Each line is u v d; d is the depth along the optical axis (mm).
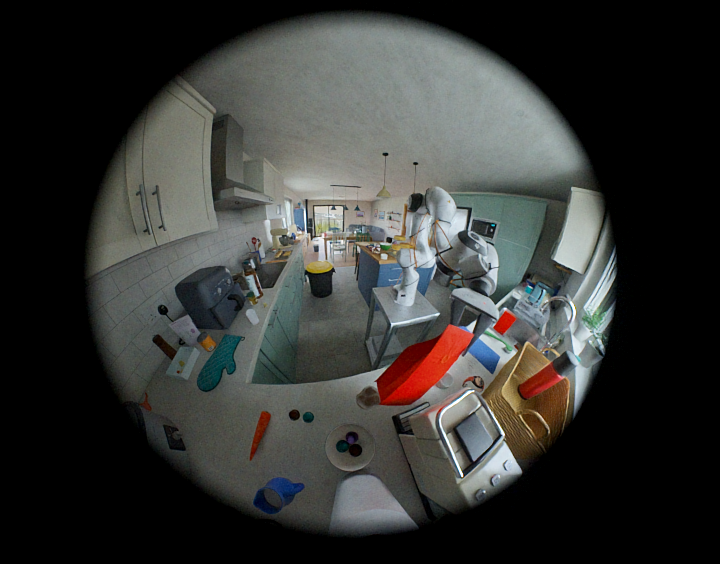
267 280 971
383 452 145
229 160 508
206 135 202
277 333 773
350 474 89
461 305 220
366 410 265
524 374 164
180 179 187
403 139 883
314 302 2104
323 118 630
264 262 1373
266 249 1879
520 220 842
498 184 1020
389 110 507
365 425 222
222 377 269
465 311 1780
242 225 1147
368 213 7690
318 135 889
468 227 1865
